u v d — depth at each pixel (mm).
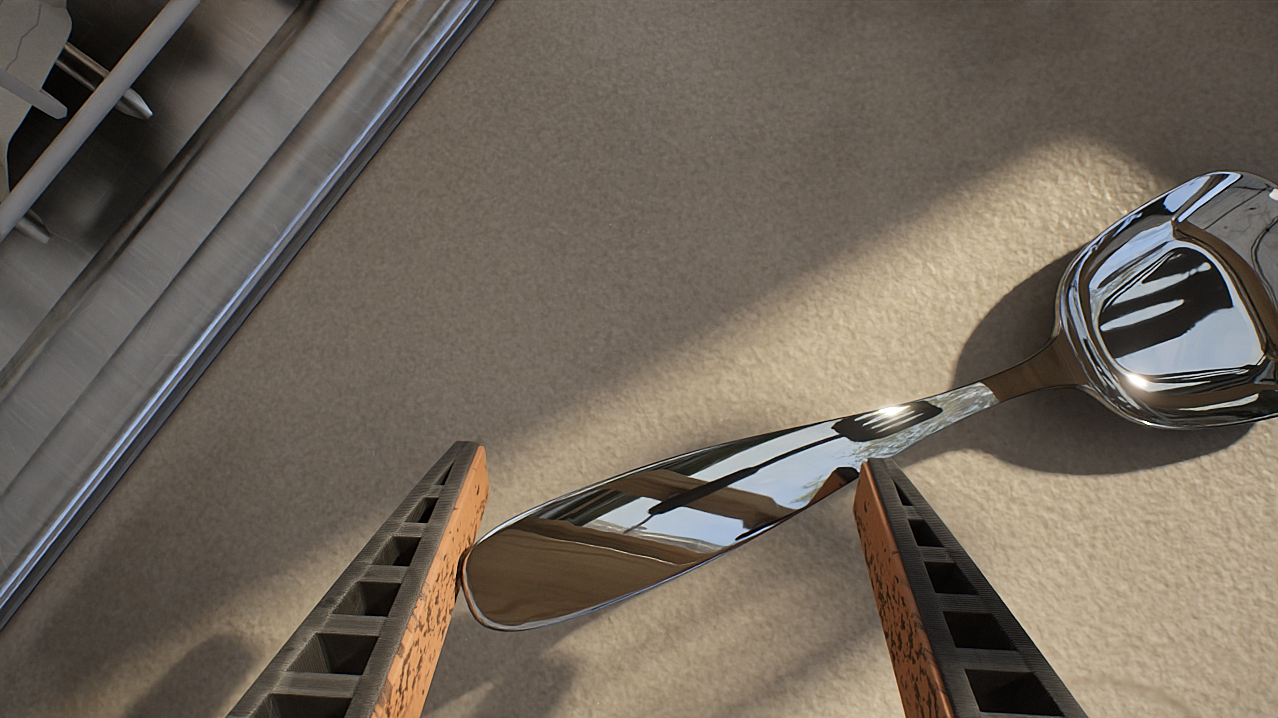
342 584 113
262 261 211
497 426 198
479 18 223
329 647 107
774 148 204
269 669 100
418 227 210
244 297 211
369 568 116
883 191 200
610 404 197
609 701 184
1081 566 180
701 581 187
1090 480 183
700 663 184
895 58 206
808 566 185
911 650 109
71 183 227
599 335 200
